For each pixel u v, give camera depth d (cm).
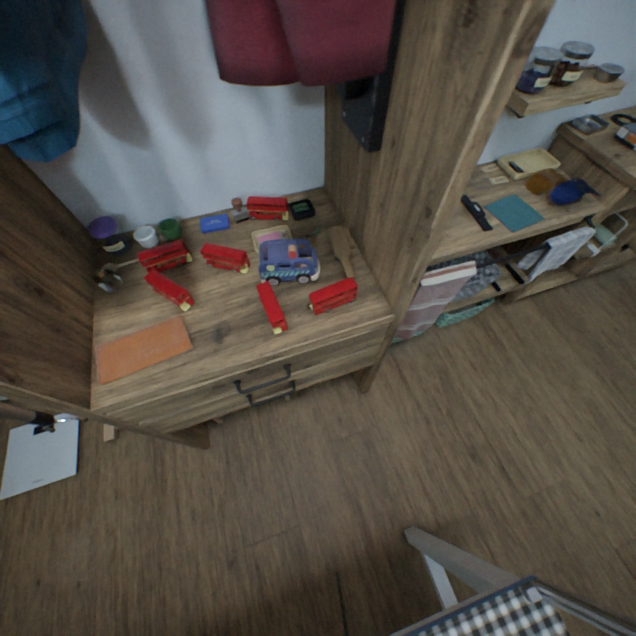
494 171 115.9
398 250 64.9
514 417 141.6
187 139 77.5
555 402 144.9
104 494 127.4
